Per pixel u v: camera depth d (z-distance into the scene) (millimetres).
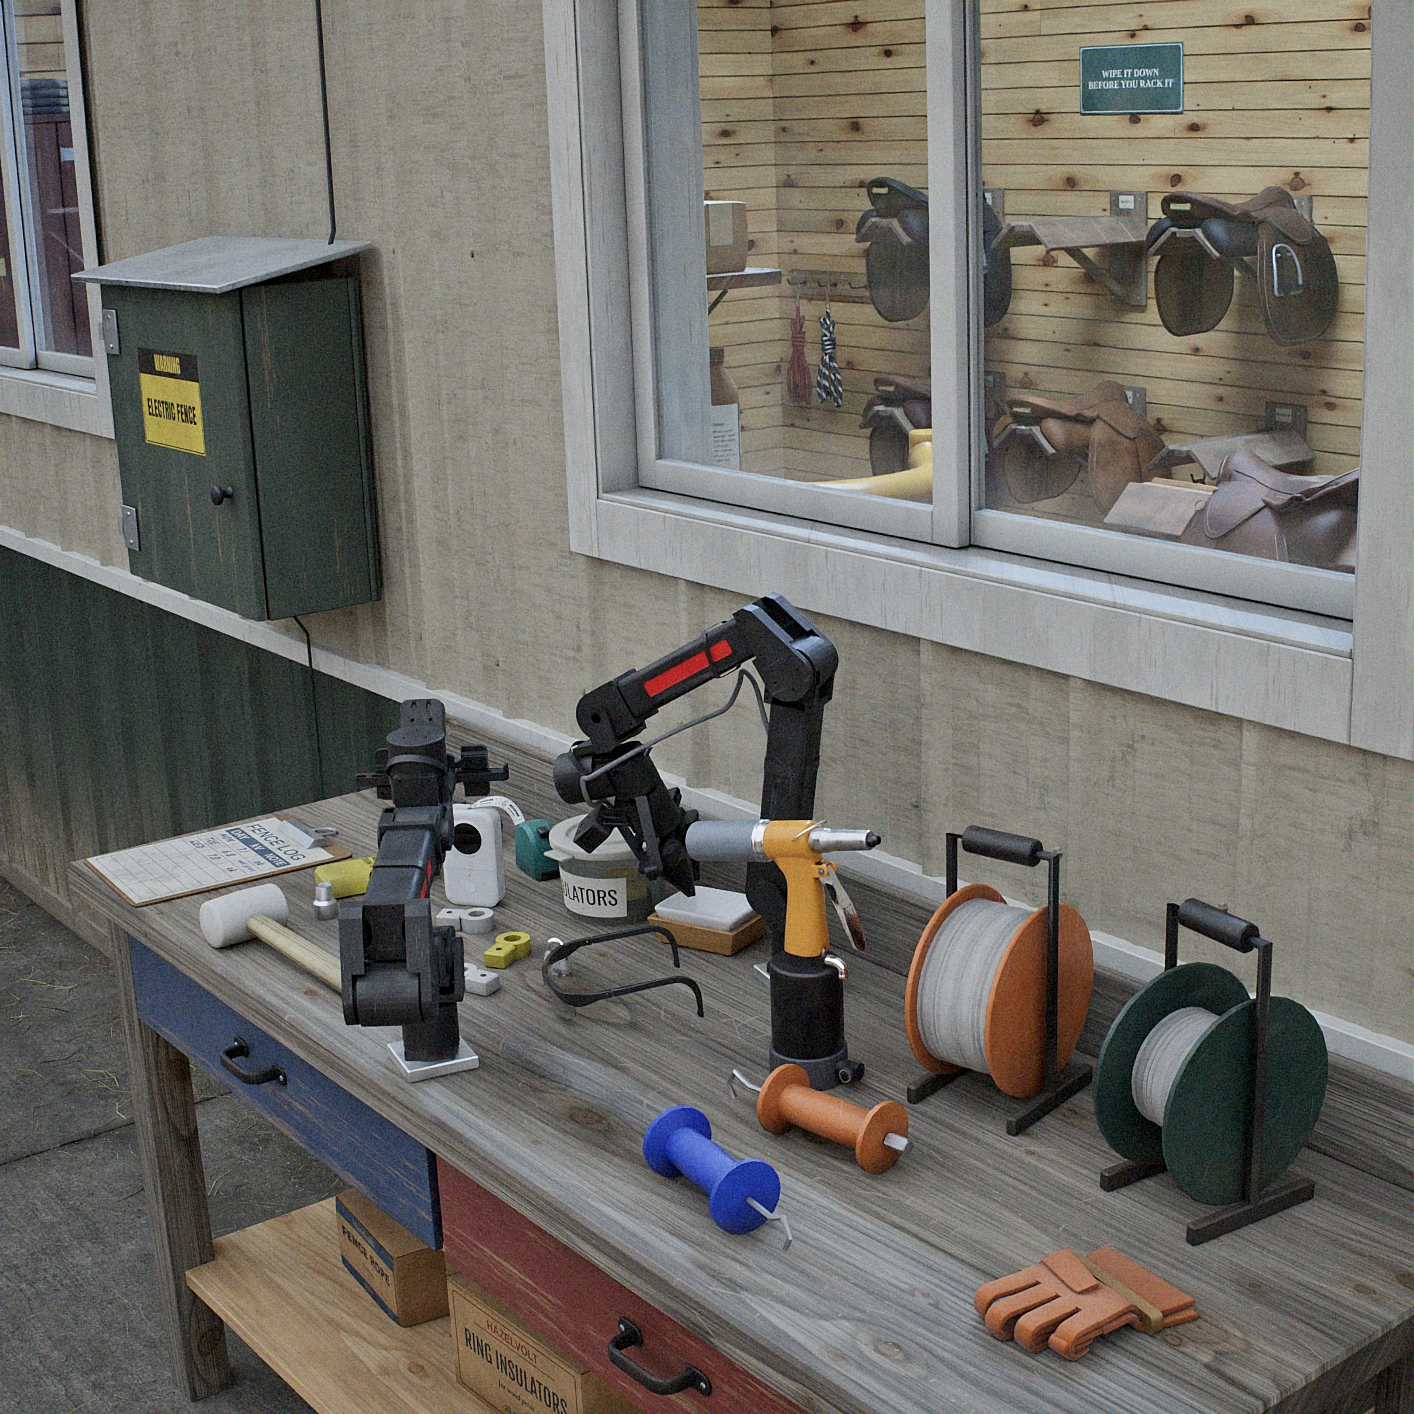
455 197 2984
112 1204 3679
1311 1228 1838
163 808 4370
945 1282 1782
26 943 4909
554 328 2851
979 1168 1976
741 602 2634
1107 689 2162
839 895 2098
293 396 3193
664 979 2305
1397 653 1837
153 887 2781
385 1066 2239
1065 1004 2103
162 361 3340
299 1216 3182
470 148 2898
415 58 3005
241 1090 2624
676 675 2357
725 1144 2043
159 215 3797
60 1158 3853
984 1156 1998
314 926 2642
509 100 2829
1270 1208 1859
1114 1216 1877
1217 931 1818
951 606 2292
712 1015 2340
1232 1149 1838
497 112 2861
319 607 3292
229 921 2552
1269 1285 1751
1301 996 2030
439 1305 2888
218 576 3320
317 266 3361
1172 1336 1685
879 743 2472
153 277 3261
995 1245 1838
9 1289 3402
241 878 2805
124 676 4405
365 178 3187
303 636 3639
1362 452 1827
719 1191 1850
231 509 3232
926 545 2397
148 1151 2989
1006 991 2007
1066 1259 1742
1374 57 1733
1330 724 1912
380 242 3181
